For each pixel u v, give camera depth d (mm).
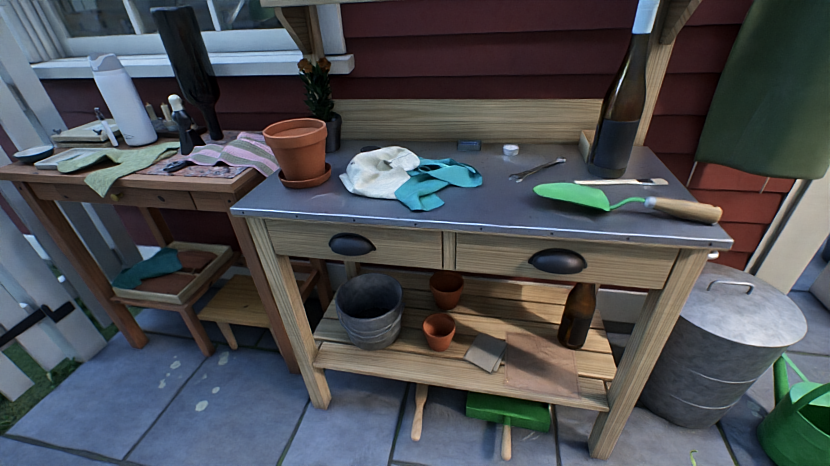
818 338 1290
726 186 998
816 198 955
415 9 919
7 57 1086
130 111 1044
